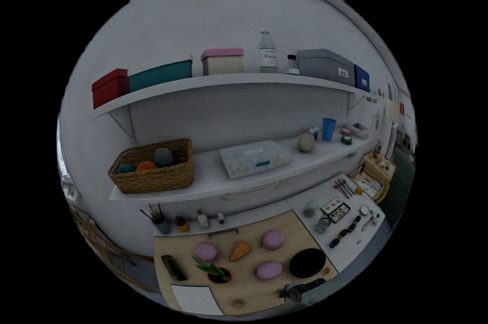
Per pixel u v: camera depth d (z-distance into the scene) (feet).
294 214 2.347
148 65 0.830
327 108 2.194
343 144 1.844
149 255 2.795
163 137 1.675
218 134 1.865
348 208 2.075
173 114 1.603
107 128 1.346
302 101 1.999
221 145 1.938
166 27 1.084
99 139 1.338
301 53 1.477
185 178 1.211
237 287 1.113
